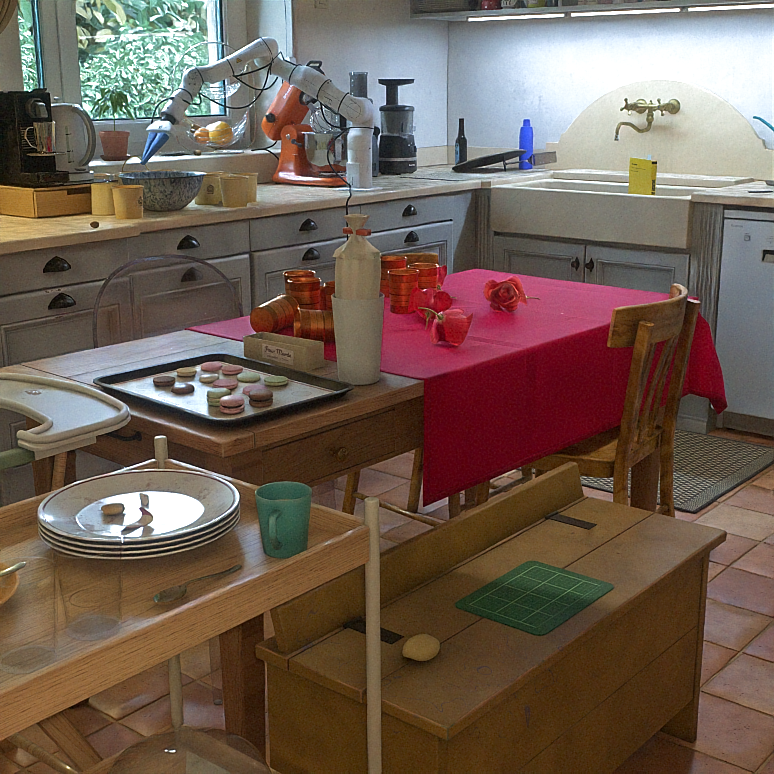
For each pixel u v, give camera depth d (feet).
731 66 15.112
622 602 6.269
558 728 6.114
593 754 6.501
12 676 3.707
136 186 11.567
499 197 15.340
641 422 8.969
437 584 6.507
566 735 6.200
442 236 15.100
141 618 4.100
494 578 6.579
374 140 15.842
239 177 12.552
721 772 7.302
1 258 10.022
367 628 4.830
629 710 6.784
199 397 6.755
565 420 8.458
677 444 13.758
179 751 5.833
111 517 4.787
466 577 6.595
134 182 11.818
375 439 7.128
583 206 14.550
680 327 8.772
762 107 14.960
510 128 17.494
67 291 10.562
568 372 8.368
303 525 4.593
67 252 10.532
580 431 8.646
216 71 13.782
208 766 5.263
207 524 4.569
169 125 13.409
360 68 16.490
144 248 11.408
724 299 13.703
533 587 6.442
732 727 7.812
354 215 6.967
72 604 4.214
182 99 13.590
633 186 14.934
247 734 6.721
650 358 8.577
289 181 14.880
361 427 7.009
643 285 14.388
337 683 5.482
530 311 9.246
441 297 8.824
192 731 5.846
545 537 7.160
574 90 16.664
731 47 15.061
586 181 15.960
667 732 7.717
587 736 6.403
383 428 7.167
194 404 6.610
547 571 6.649
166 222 11.483
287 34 15.453
